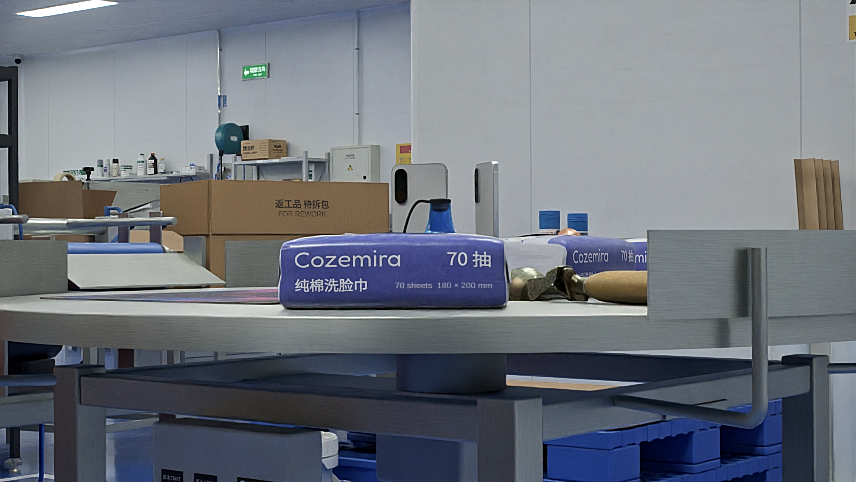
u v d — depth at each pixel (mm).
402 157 13517
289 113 14427
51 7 13515
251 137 14756
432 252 1240
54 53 16680
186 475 1377
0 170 16868
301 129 14326
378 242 1245
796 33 5226
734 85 5377
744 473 4101
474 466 1552
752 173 5333
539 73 5913
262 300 1432
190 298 1506
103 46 16140
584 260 1508
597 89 5743
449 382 1561
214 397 1425
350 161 13754
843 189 5119
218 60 14991
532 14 5933
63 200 5064
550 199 5881
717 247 1148
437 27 6237
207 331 1161
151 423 5267
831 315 1225
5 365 1946
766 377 1146
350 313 1178
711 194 5436
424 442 1567
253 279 2054
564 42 5838
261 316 1145
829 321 1223
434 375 1563
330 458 3880
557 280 1392
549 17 5882
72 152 16529
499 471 1208
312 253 1247
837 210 5063
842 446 4546
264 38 14639
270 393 1378
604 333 1132
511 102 5999
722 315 1149
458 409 1239
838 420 4556
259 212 5590
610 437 3551
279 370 1788
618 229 5685
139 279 1921
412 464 1577
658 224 5575
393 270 1241
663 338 1145
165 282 1942
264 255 2062
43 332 1264
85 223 2201
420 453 1570
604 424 1308
